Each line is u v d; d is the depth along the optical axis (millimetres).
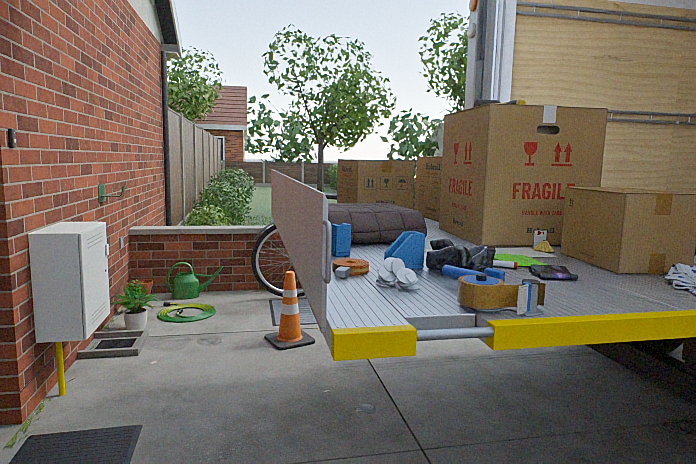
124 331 3130
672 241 1353
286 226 1626
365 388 2515
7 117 2003
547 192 1750
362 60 9815
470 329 902
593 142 1751
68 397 2356
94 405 2286
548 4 2889
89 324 2337
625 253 1344
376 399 2402
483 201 1721
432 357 2932
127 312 3307
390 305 1019
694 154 3289
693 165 3300
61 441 1983
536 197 1746
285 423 2167
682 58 3165
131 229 4032
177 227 4193
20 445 1961
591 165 1763
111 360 2789
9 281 2023
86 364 2729
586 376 2715
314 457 1925
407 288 1139
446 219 2086
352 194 2369
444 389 2523
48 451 1914
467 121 1860
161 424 2137
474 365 2830
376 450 1980
